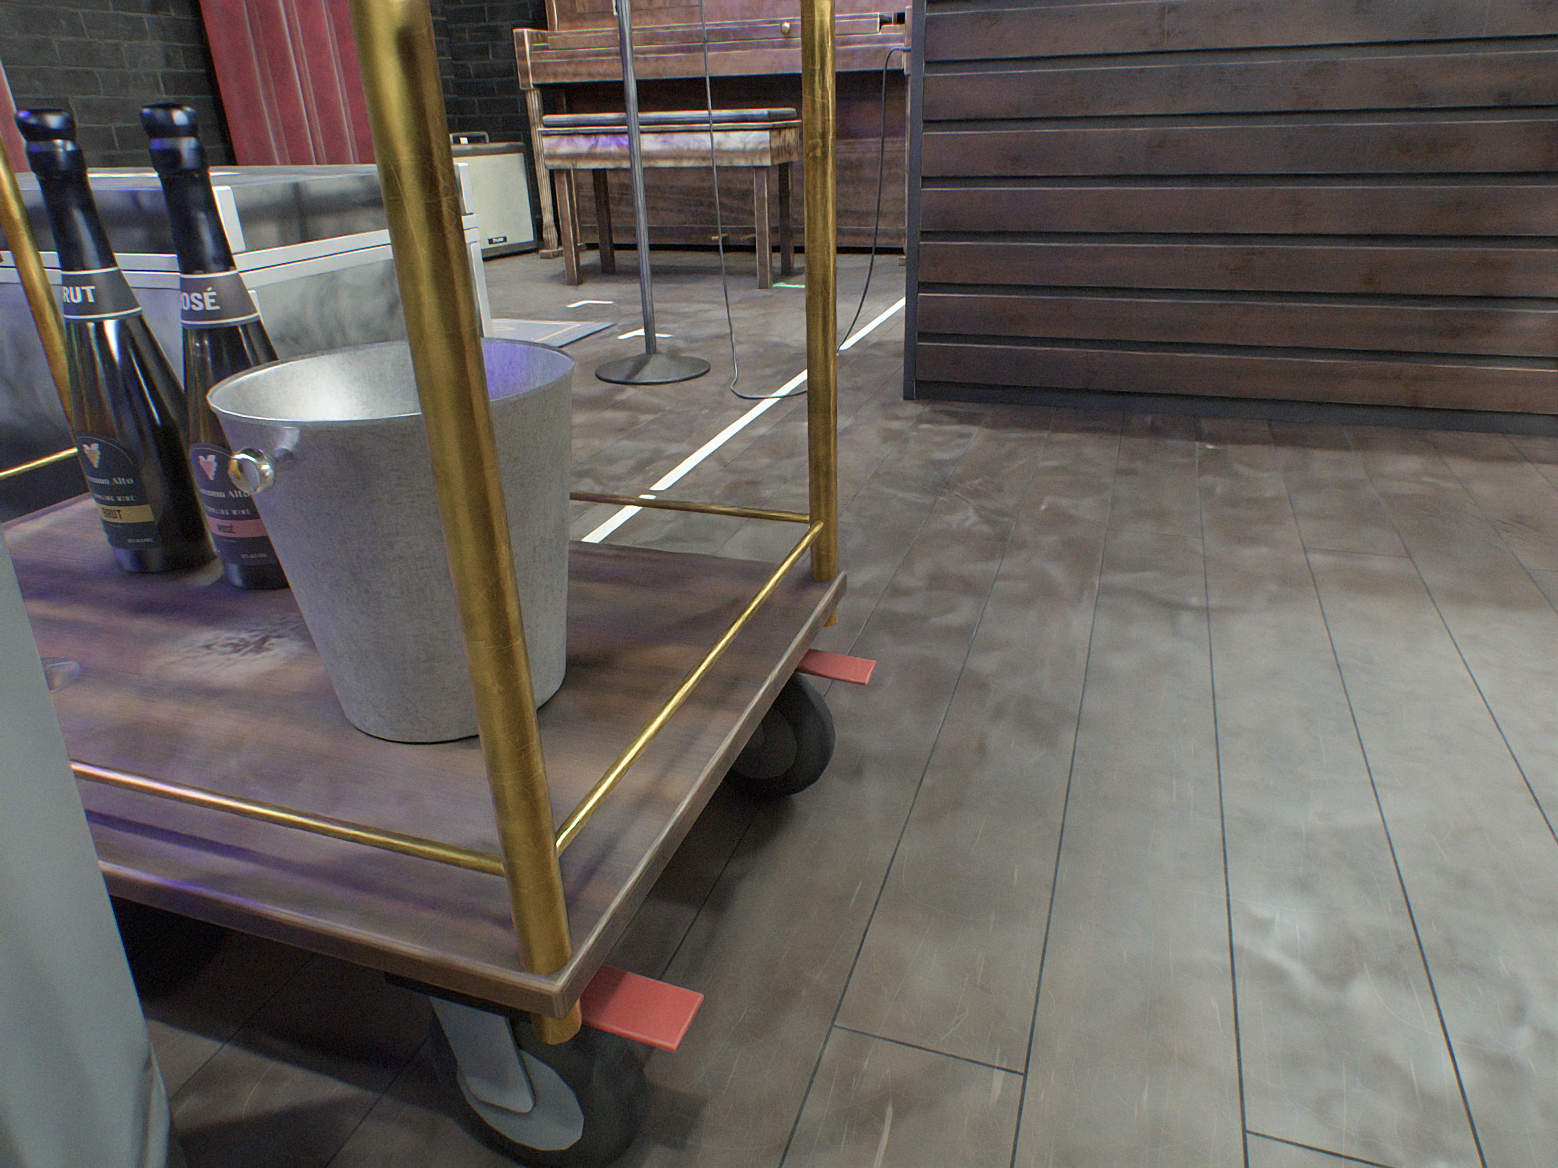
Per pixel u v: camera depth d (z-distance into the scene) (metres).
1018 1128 0.566
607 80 3.670
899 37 3.305
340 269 1.155
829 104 0.641
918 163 1.785
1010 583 1.206
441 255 0.308
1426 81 1.508
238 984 0.677
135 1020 0.415
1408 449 1.615
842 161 3.779
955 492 1.493
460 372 0.323
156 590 0.795
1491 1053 0.602
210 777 0.566
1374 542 1.287
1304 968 0.664
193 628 0.734
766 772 0.820
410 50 0.285
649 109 3.932
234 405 0.564
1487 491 1.438
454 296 0.315
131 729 0.613
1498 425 1.671
